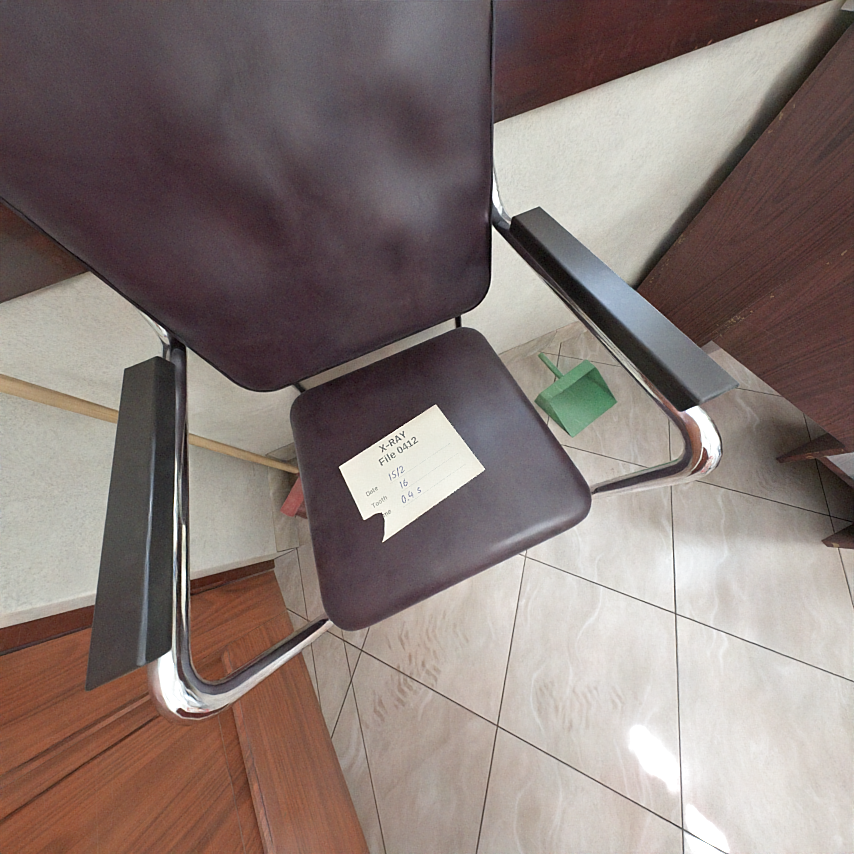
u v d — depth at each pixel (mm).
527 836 519
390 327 400
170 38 159
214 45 165
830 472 720
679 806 511
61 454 384
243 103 186
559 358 987
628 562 689
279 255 270
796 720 539
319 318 341
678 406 203
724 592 640
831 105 418
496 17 255
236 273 270
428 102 223
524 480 364
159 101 175
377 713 624
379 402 452
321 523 376
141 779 348
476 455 387
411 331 434
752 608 621
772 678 569
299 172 224
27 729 299
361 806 563
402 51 197
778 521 687
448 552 339
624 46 314
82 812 299
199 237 240
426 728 602
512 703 602
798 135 456
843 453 622
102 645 166
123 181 200
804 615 605
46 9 142
